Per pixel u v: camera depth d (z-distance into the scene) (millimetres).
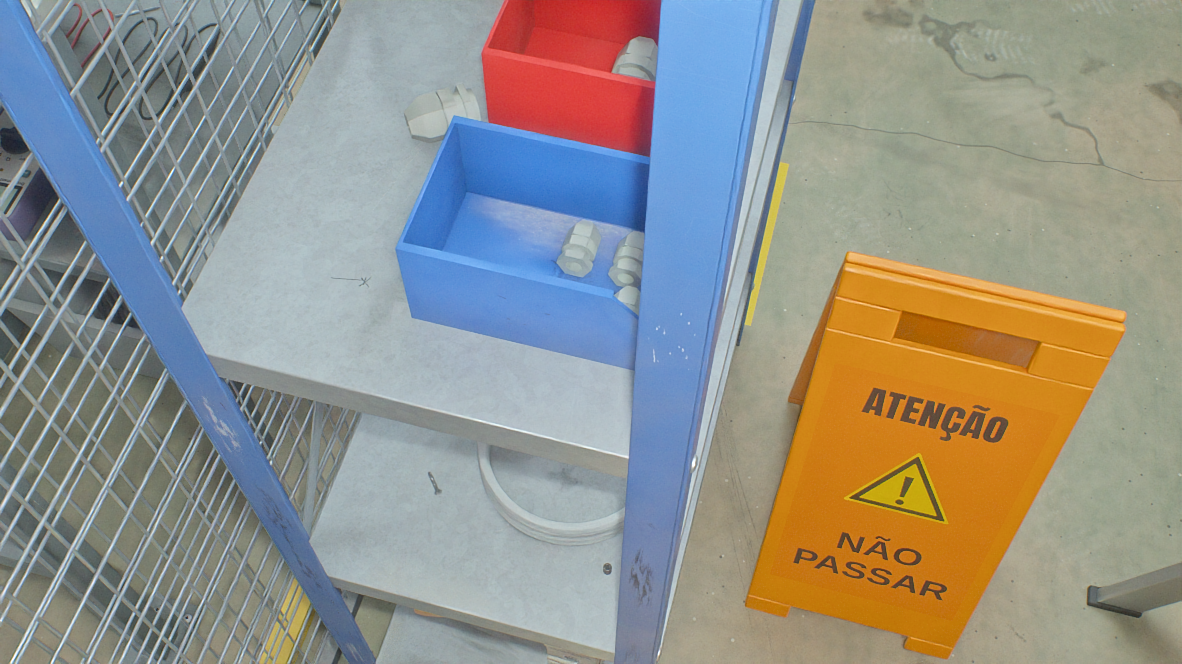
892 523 1425
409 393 713
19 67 512
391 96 836
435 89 840
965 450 1312
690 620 1611
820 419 1337
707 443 1584
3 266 1674
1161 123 2083
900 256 1929
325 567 1072
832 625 1609
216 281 754
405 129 821
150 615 1491
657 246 499
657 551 792
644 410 627
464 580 1067
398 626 1451
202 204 1385
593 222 777
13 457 1729
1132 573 1652
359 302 746
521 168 752
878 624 1567
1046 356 1196
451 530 1092
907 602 1520
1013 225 1964
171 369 750
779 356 1829
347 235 773
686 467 672
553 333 710
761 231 1644
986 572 1442
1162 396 1798
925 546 1438
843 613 1570
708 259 497
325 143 814
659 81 415
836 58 2158
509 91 781
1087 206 1986
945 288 1175
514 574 1071
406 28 871
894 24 2204
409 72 849
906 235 1952
